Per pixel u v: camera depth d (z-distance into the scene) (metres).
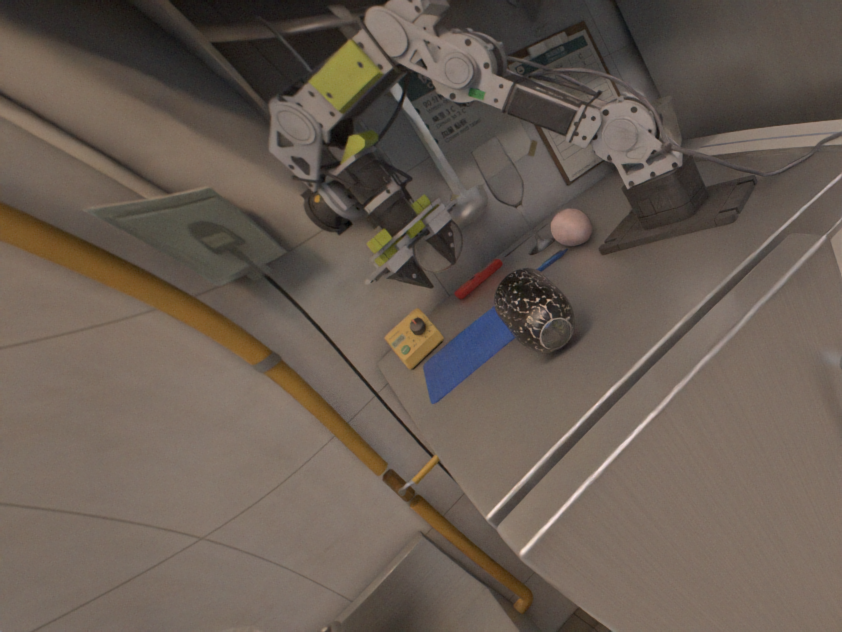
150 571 0.693
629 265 0.648
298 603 0.815
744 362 0.481
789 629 0.664
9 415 0.605
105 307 0.615
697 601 0.510
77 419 0.625
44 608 0.660
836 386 0.600
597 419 0.453
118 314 0.620
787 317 0.510
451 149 0.858
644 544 0.442
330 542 0.836
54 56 0.580
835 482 0.650
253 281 0.684
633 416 0.426
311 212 0.608
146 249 0.621
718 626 0.546
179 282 0.640
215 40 0.582
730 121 1.062
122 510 0.663
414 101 0.782
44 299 0.596
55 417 0.618
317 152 0.553
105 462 0.644
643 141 0.604
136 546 0.679
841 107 0.868
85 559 0.661
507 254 0.910
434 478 0.984
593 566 0.406
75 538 0.652
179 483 0.683
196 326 0.618
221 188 0.646
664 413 0.427
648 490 0.432
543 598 1.242
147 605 0.702
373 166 0.601
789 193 0.633
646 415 0.421
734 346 0.467
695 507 0.477
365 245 0.791
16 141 0.576
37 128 0.569
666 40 0.983
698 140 1.027
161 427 0.660
